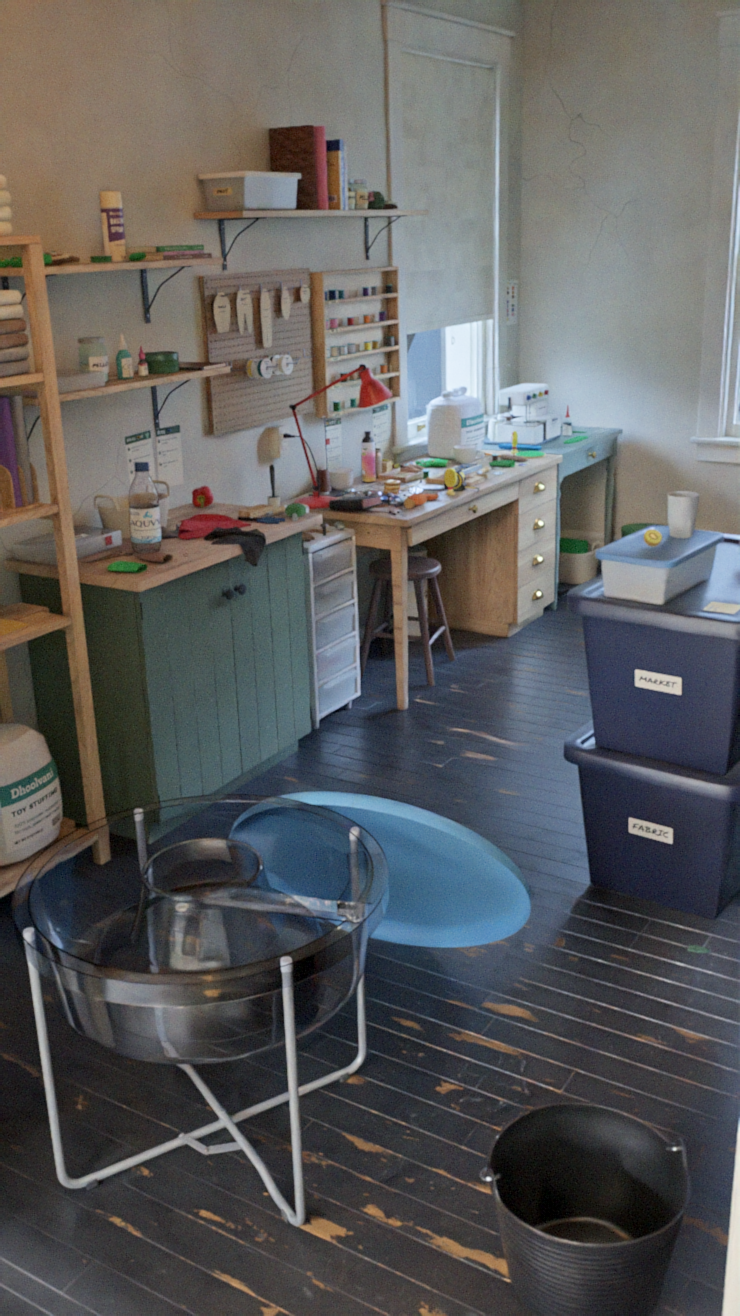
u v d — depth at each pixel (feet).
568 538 21.284
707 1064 8.606
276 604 12.909
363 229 16.198
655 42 18.221
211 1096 8.236
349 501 14.537
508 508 17.034
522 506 17.046
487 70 18.457
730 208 18.285
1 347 9.838
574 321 20.139
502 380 20.286
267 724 13.099
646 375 19.763
